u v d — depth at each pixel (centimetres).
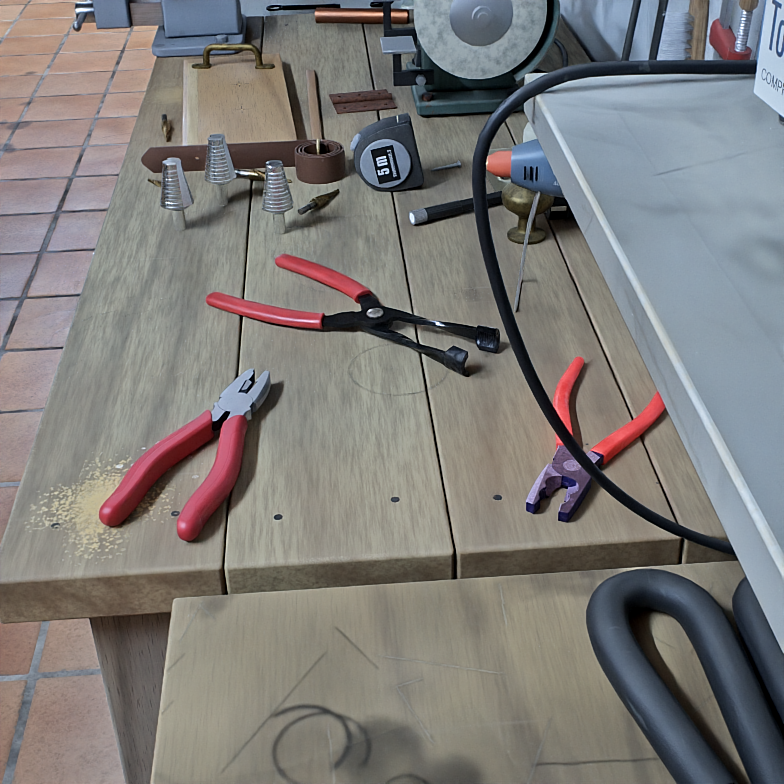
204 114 143.0
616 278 41.7
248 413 89.4
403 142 123.3
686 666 68.2
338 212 122.4
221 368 97.2
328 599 73.7
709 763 59.5
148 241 117.8
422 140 138.8
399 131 122.6
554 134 51.4
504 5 133.1
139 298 107.8
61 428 90.5
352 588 74.5
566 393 90.9
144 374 96.7
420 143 138.0
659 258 40.9
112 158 375.3
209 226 120.4
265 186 115.4
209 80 153.8
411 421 89.9
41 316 289.4
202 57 168.2
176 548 78.3
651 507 80.5
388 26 155.0
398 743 64.1
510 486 82.8
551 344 98.9
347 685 67.7
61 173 366.0
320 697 67.0
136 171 133.2
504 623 71.5
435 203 123.6
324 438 88.4
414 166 124.8
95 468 86.0
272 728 65.2
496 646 70.0
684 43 111.4
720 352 35.5
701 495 81.4
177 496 83.0
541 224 118.6
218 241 117.4
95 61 461.0
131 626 81.5
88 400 93.7
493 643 70.2
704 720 64.8
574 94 55.2
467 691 67.1
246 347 99.9
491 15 132.6
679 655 68.9
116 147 383.2
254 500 82.3
